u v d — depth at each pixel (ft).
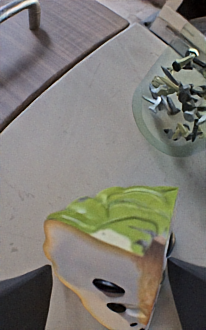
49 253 0.318
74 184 0.442
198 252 0.488
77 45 0.541
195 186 0.527
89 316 0.381
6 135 0.423
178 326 0.426
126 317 0.312
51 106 0.465
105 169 0.468
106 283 0.279
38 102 0.459
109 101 0.510
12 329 0.166
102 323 0.368
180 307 0.243
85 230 0.258
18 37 0.497
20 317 0.189
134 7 5.134
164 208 0.286
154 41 0.614
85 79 0.506
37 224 0.402
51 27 0.533
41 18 0.532
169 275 0.307
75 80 0.498
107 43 0.557
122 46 0.568
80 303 0.385
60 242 0.288
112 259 0.254
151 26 4.219
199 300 0.190
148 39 0.608
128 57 0.563
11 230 0.384
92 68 0.520
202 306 0.181
